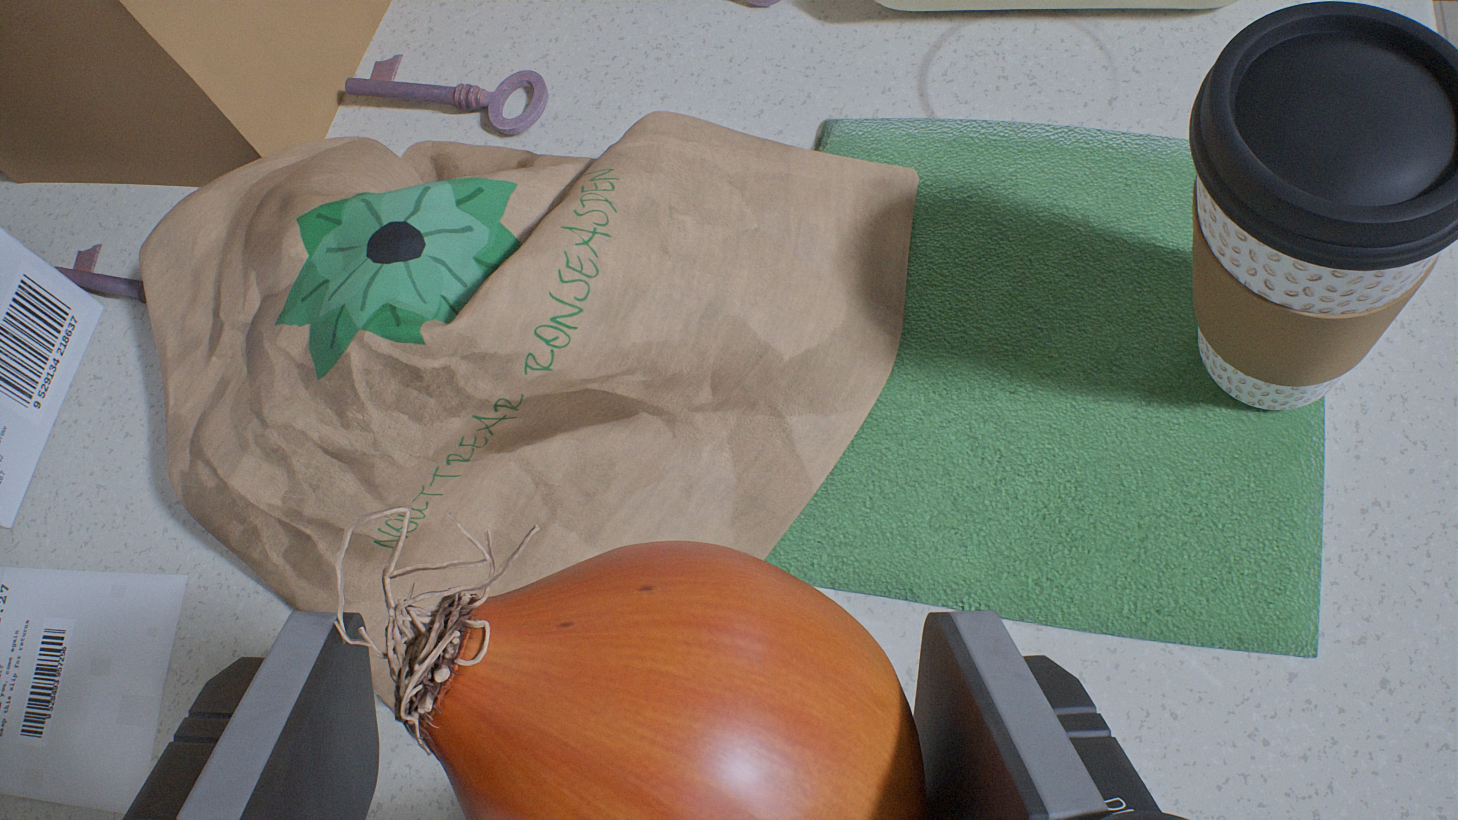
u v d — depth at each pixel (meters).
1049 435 0.317
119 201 0.452
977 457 0.319
